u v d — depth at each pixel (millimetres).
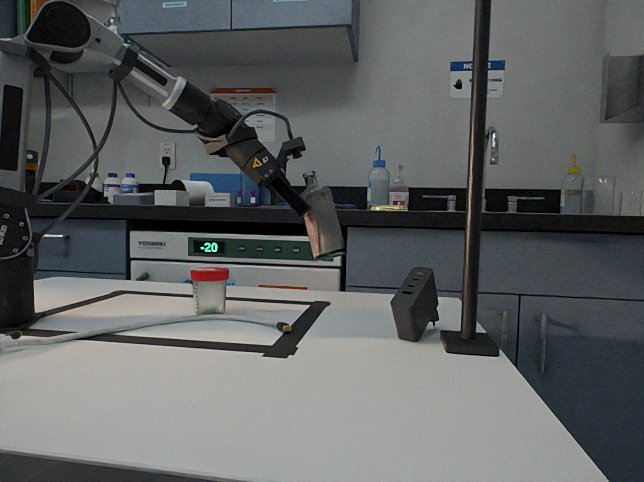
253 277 1083
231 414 327
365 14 1624
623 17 1371
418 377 412
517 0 1542
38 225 1171
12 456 270
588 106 1527
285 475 252
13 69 532
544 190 1539
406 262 1028
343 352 481
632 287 957
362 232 1040
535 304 990
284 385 385
